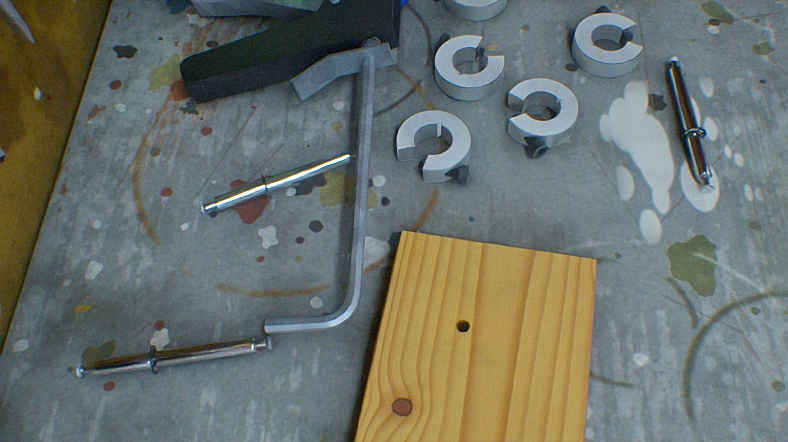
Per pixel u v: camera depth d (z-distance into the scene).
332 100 0.434
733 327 0.356
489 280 0.350
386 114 0.428
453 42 0.436
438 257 0.357
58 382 0.355
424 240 0.362
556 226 0.387
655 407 0.339
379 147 0.416
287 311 0.369
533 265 0.353
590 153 0.409
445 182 0.403
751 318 0.358
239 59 0.419
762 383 0.343
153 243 0.391
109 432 0.342
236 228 0.393
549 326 0.338
